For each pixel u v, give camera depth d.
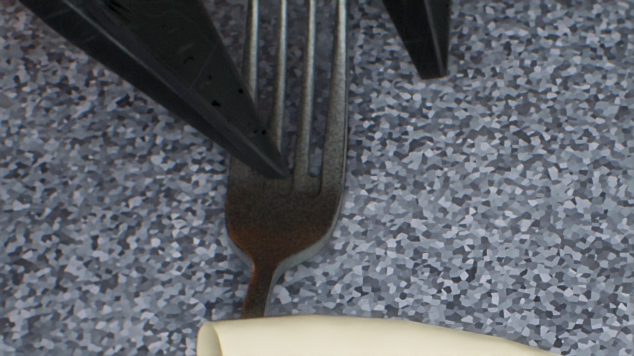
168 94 0.385
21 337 0.386
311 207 0.400
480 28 0.433
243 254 0.390
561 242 0.396
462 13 0.436
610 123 0.414
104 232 0.402
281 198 0.402
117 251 0.399
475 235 0.397
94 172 0.412
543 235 0.397
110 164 0.413
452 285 0.390
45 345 0.385
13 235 0.402
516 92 0.421
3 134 0.419
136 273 0.395
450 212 0.401
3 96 0.426
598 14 0.434
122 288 0.393
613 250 0.394
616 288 0.388
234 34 0.435
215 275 0.394
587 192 0.403
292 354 0.188
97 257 0.398
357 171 0.409
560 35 0.431
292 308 0.388
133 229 0.402
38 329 0.387
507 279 0.390
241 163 0.405
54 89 0.426
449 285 0.390
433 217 0.401
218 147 0.415
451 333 0.201
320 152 0.413
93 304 0.391
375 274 0.392
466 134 0.414
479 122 0.416
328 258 0.395
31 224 0.404
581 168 0.407
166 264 0.396
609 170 0.407
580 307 0.386
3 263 0.398
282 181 0.404
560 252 0.394
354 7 0.438
